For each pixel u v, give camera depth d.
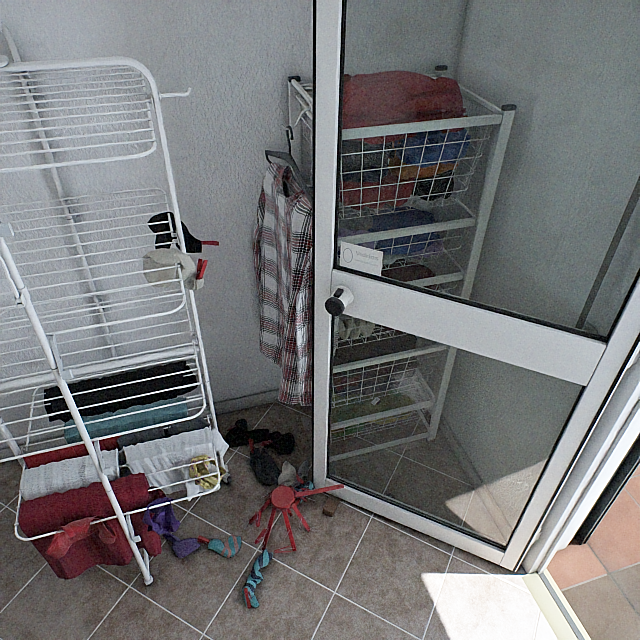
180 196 1.724
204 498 2.085
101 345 1.996
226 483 2.138
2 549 1.917
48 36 1.353
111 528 1.577
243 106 1.606
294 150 1.698
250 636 1.709
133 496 1.602
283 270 1.701
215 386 2.310
